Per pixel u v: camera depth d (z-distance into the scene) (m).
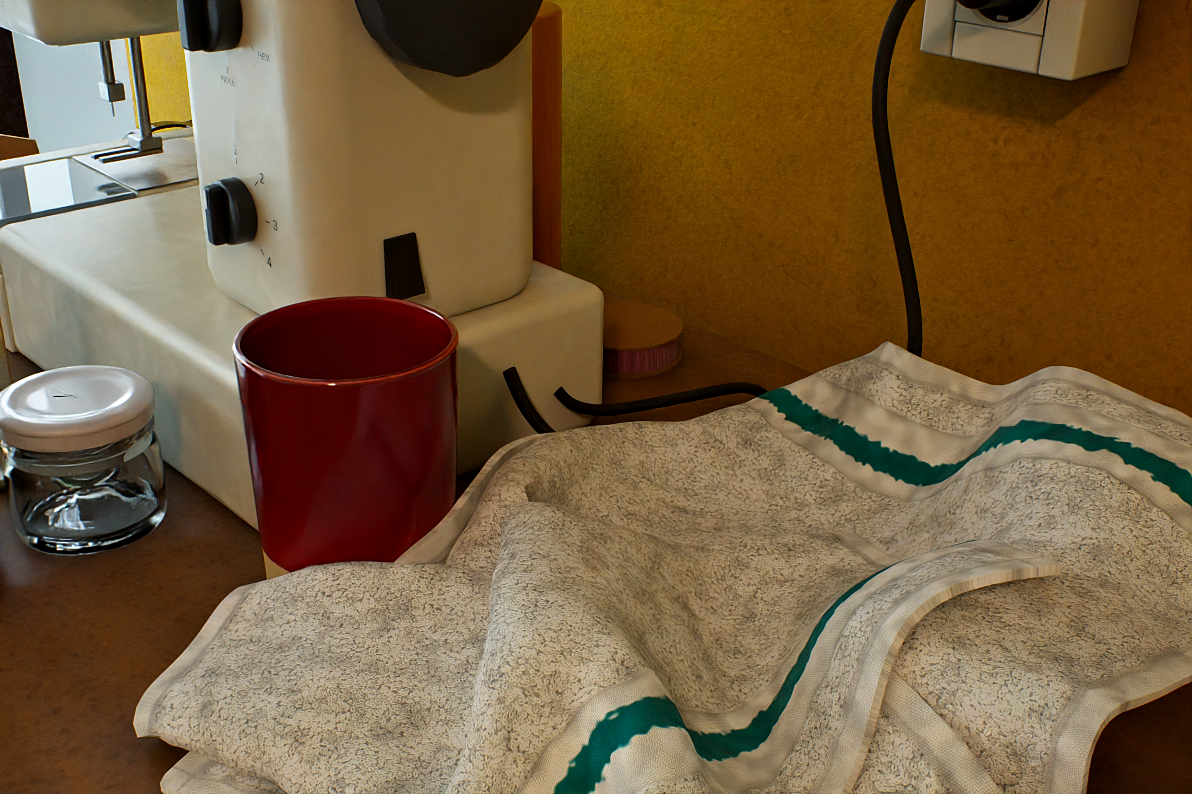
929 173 0.744
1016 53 0.634
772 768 0.459
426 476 0.532
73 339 0.708
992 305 0.738
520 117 0.625
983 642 0.451
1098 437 0.543
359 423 0.507
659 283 0.924
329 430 0.507
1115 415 0.558
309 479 0.518
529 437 0.622
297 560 0.538
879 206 0.774
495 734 0.426
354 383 0.500
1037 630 0.460
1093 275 0.690
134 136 0.839
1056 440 0.545
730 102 0.833
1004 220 0.718
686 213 0.887
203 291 0.669
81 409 0.589
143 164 0.848
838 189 0.792
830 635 0.476
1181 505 0.518
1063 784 0.421
